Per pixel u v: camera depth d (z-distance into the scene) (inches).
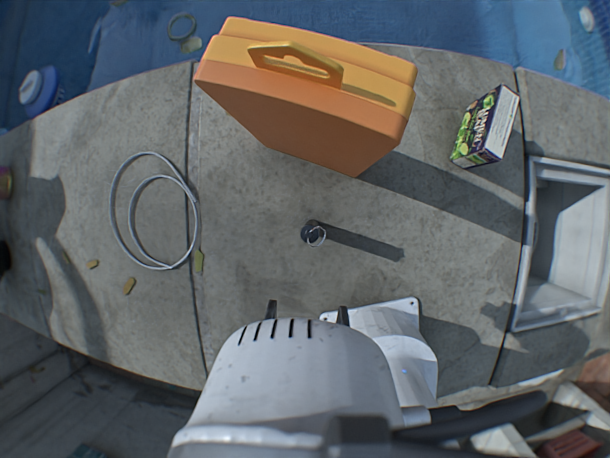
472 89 9.61
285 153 10.93
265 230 11.40
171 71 11.06
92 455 27.02
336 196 10.91
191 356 12.74
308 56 3.10
